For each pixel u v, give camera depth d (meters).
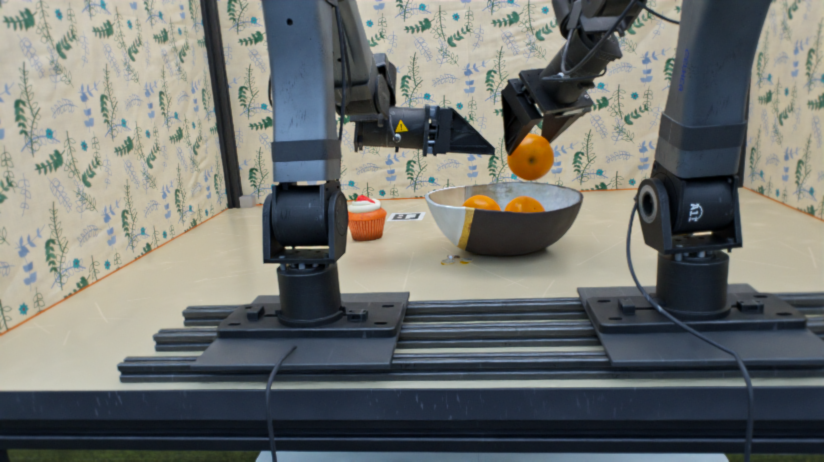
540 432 0.578
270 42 0.604
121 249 1.007
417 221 1.198
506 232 0.855
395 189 1.421
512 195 1.066
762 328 0.567
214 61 1.366
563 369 0.555
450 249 0.992
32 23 0.820
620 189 1.368
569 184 1.377
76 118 0.904
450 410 0.560
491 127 1.362
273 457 0.523
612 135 1.340
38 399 0.604
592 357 0.550
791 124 1.103
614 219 1.114
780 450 0.547
